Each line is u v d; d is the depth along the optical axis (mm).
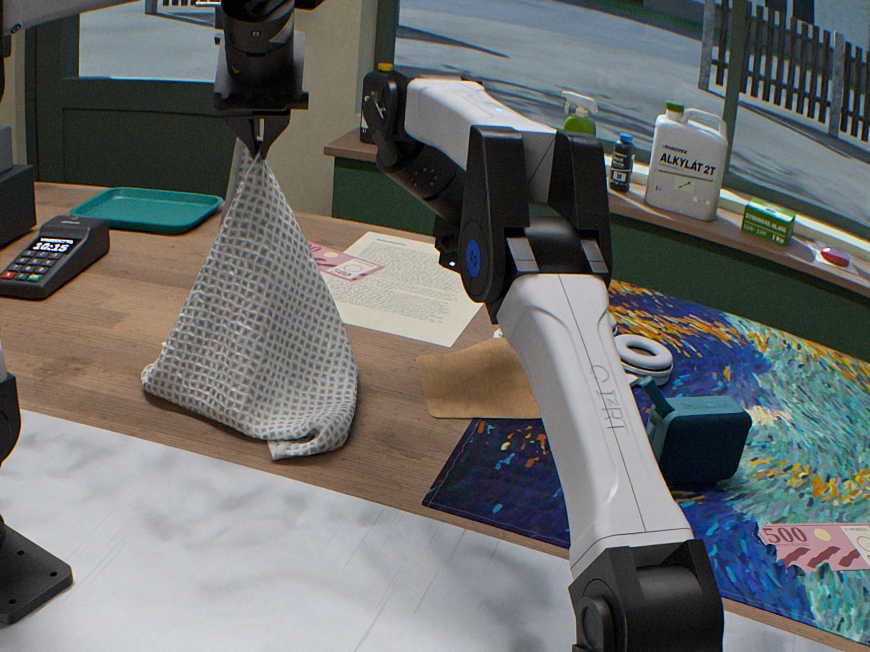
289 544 802
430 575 784
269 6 652
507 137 600
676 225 2270
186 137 2957
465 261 667
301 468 914
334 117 2676
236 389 928
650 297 1249
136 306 1148
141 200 1423
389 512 838
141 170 3095
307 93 759
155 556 784
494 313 664
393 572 784
